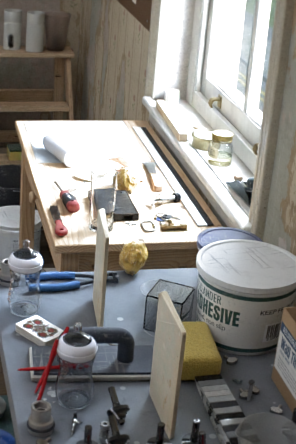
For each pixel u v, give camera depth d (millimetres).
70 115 4180
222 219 2373
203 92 2958
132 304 1917
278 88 1983
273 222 2067
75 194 2428
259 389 1663
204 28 2891
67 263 2203
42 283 1968
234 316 1727
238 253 1821
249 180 2275
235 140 2608
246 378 1693
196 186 2633
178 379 1455
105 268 1738
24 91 4340
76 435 1498
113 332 1655
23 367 1669
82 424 1527
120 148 2773
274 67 1974
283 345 1638
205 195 2506
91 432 1413
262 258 1809
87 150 2735
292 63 1932
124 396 1612
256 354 1767
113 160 2668
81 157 2677
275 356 1677
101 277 1765
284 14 1914
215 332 1765
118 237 2208
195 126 2804
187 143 2666
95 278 1869
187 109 2972
